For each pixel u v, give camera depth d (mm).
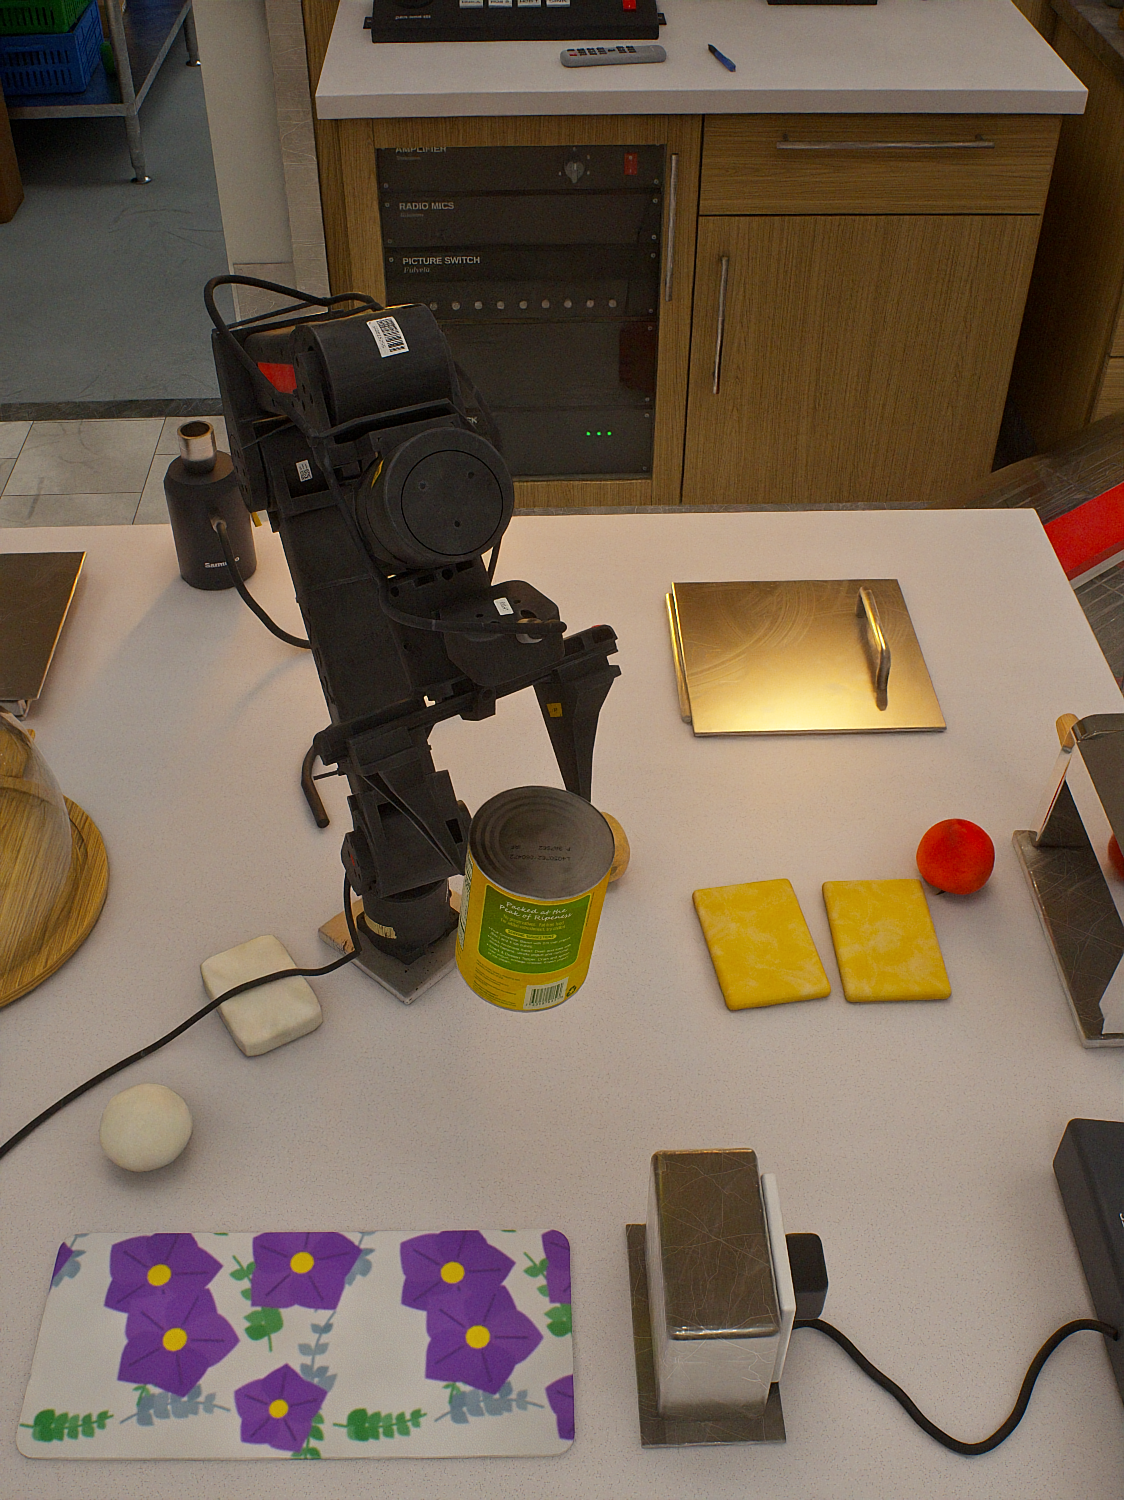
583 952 828
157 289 3958
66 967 1094
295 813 1210
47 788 1208
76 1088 1011
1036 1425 846
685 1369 802
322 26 2909
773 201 2577
